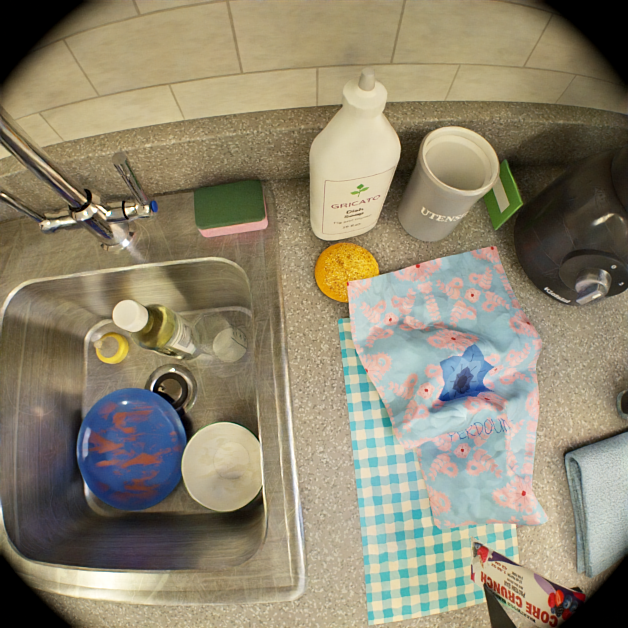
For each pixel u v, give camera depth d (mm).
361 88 233
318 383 385
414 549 343
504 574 253
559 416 376
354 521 351
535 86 348
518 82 343
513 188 374
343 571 339
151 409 532
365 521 351
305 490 359
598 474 335
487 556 280
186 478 468
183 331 462
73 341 537
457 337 372
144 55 278
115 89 307
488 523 320
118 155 296
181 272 442
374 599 331
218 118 361
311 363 390
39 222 359
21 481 392
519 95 362
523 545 343
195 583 333
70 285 437
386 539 346
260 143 375
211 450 514
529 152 424
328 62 312
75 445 509
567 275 347
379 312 391
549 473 361
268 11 256
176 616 326
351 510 354
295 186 443
